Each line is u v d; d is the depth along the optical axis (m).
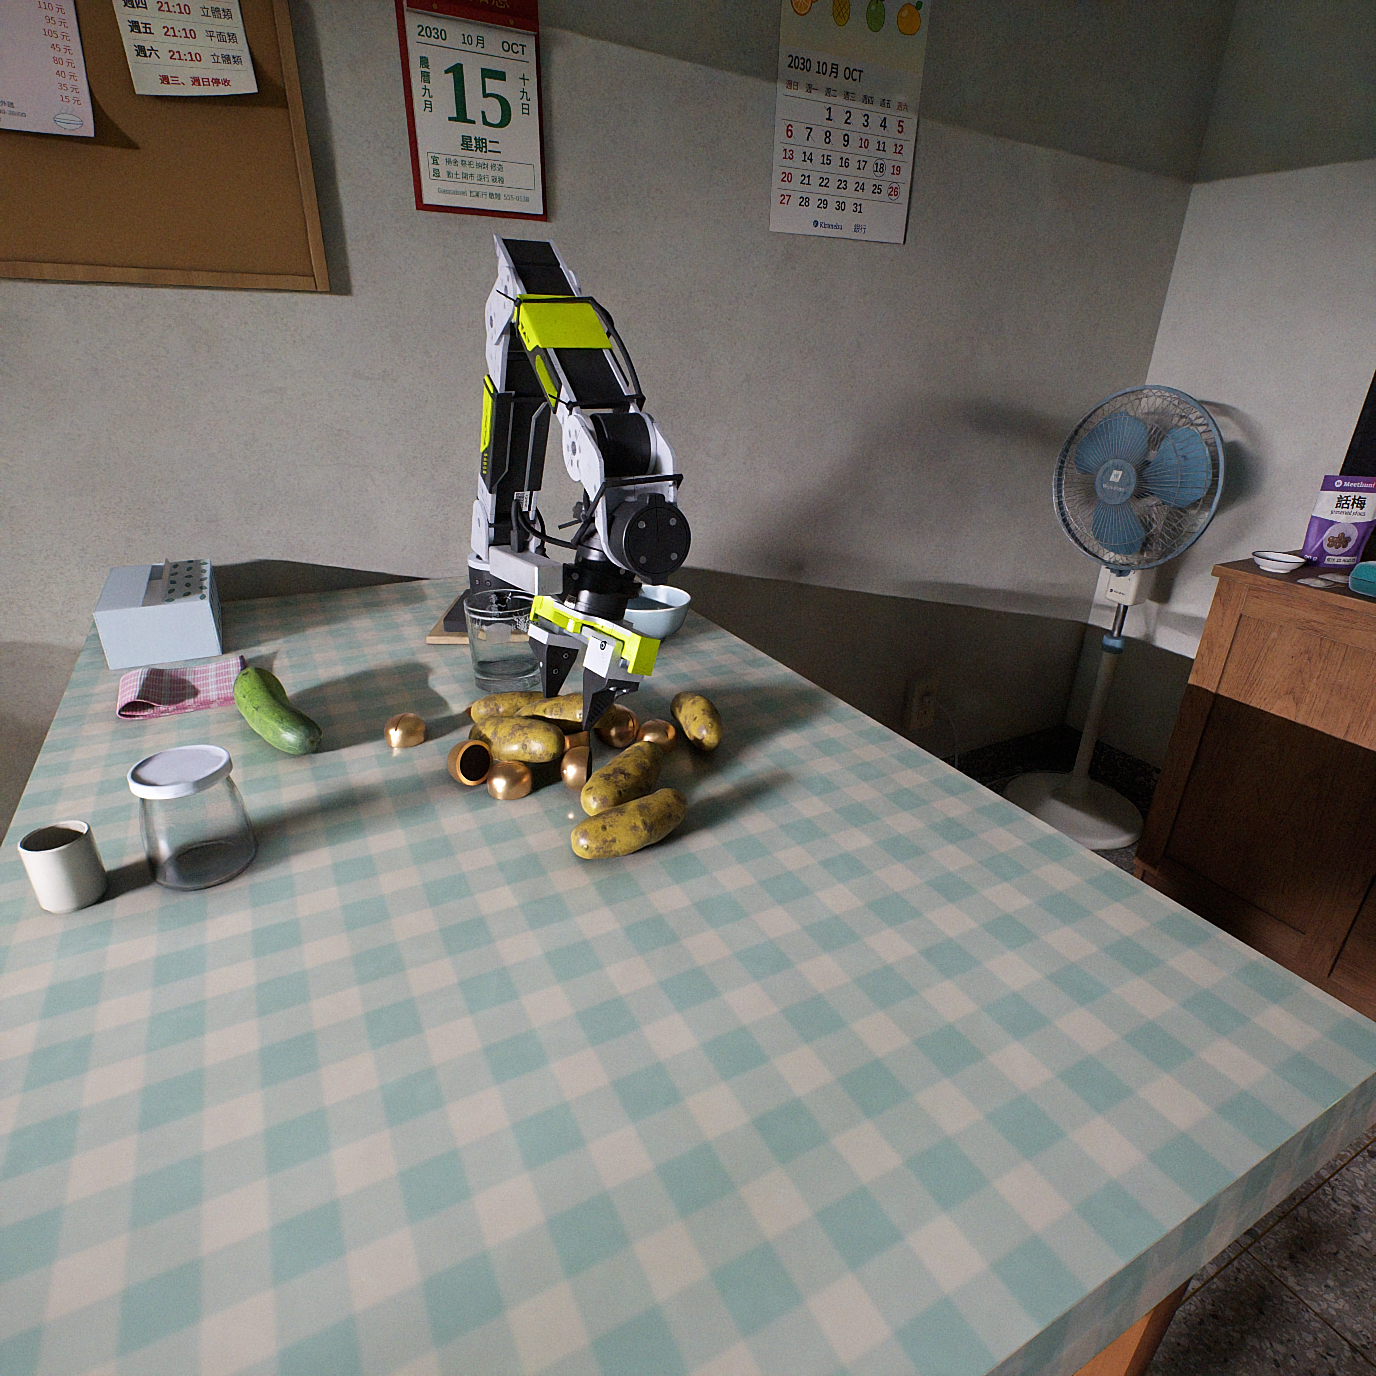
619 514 0.650
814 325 1.473
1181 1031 0.472
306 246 1.058
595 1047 0.451
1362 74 1.507
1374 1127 1.265
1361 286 1.565
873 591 1.792
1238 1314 1.015
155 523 1.102
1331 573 1.453
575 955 0.518
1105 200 1.691
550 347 0.710
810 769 0.748
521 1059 0.443
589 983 0.496
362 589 1.226
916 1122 0.413
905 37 1.348
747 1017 0.474
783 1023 0.470
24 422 0.997
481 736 0.719
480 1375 0.309
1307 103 1.588
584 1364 0.313
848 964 0.516
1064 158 1.601
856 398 1.577
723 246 1.337
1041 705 2.265
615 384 0.714
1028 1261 0.352
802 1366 0.314
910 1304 0.335
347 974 0.498
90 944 0.516
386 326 1.146
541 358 0.713
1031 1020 0.477
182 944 0.518
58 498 1.041
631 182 1.231
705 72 1.223
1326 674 1.385
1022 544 1.972
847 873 0.604
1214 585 1.908
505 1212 0.366
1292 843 1.483
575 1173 0.384
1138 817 2.013
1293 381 1.693
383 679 0.915
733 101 1.258
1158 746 2.106
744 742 0.794
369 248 1.101
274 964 0.504
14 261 0.928
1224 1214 0.396
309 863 0.599
